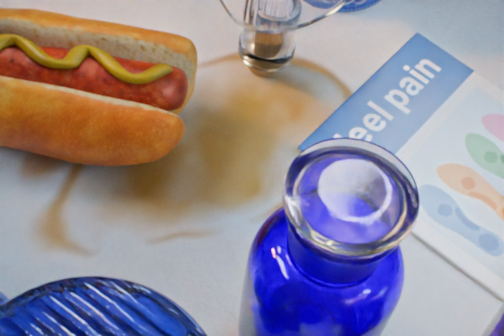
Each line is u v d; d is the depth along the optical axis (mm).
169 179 472
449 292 459
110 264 447
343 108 502
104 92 444
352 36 532
